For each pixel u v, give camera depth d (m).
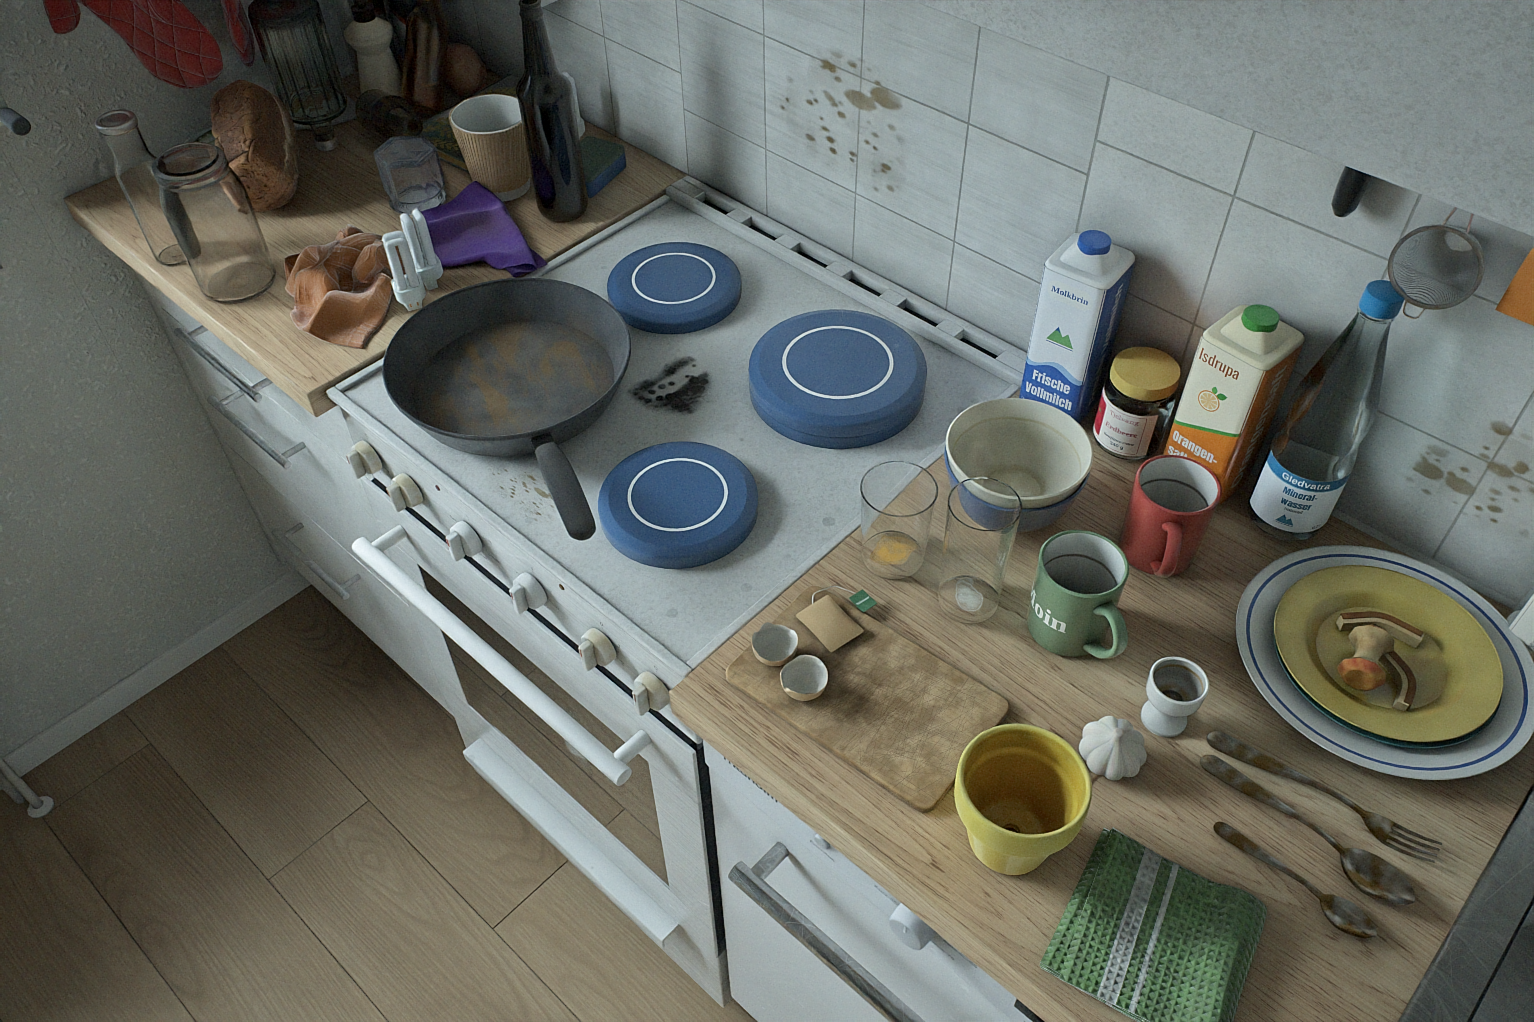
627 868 1.673
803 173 1.519
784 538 1.247
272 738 2.137
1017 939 0.951
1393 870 0.978
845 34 1.343
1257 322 1.114
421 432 1.358
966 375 1.414
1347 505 1.233
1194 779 1.044
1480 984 0.923
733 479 1.275
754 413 1.374
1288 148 1.065
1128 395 1.237
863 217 1.489
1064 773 0.969
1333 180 1.053
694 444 1.313
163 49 1.591
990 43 1.218
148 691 2.204
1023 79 1.215
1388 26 0.647
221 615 2.249
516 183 1.631
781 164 1.539
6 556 1.871
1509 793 1.033
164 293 1.571
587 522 1.144
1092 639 1.110
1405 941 0.948
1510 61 0.617
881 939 1.182
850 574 1.201
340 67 1.872
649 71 1.618
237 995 1.835
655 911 1.673
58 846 2.003
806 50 1.398
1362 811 1.012
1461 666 1.094
